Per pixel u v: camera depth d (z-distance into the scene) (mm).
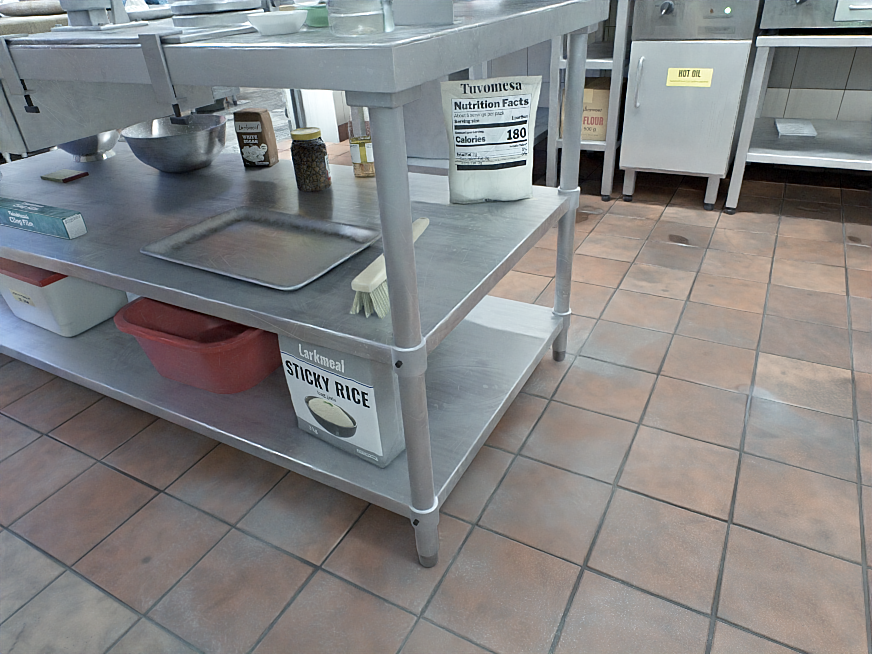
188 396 1268
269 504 1180
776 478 1160
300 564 1055
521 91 1173
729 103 2126
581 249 2129
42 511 1200
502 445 1286
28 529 1162
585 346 1594
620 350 1569
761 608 934
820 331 1591
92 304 1533
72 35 832
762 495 1127
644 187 2657
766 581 973
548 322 1441
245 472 1262
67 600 1019
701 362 1503
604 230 2266
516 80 1166
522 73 3123
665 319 1691
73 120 1043
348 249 1108
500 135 1201
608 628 921
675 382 1439
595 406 1380
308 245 1136
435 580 1011
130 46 735
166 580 1043
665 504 1122
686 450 1240
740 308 1717
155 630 963
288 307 928
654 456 1230
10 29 971
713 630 911
